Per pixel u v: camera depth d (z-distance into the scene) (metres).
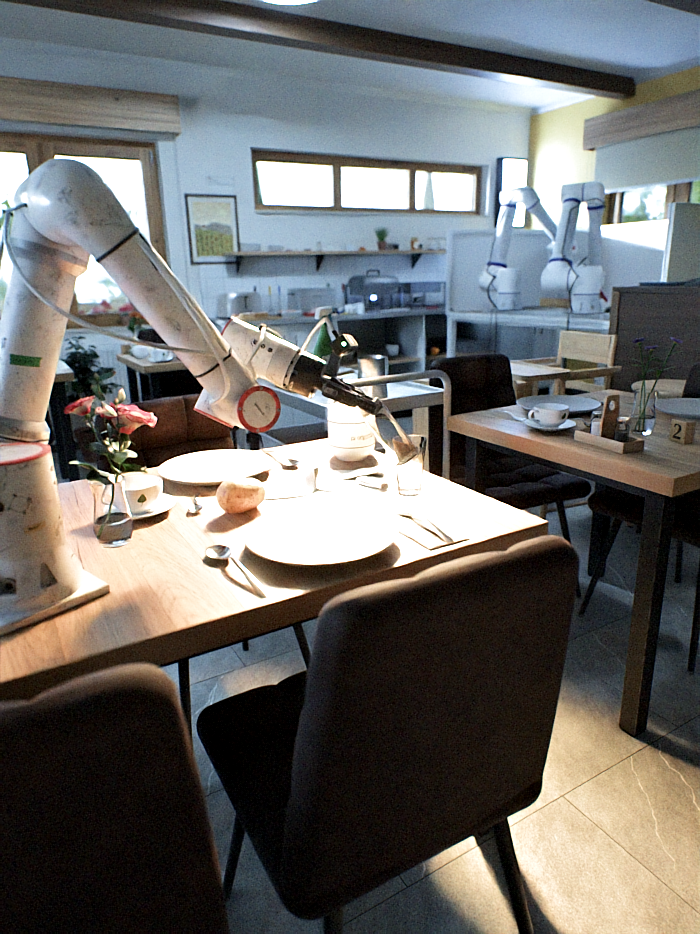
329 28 3.778
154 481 1.310
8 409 0.971
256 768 0.990
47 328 0.975
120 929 0.618
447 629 0.700
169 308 0.941
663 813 1.454
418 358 5.368
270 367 1.138
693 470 1.460
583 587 2.489
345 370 2.647
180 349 0.952
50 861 0.540
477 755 0.837
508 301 4.572
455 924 1.220
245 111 4.750
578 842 1.386
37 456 0.875
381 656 0.670
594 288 3.979
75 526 1.230
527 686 0.835
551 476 2.345
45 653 0.812
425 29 3.956
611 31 4.077
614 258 5.191
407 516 1.228
